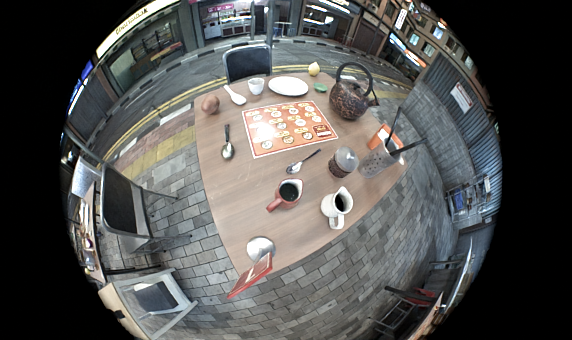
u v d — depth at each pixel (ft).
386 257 2.831
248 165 1.138
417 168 4.577
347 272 2.703
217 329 1.471
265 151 1.204
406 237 3.098
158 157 3.635
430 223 3.299
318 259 2.880
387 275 2.516
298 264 2.808
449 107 2.461
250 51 2.182
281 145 1.245
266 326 1.817
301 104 1.535
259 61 2.503
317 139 1.316
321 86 1.761
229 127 1.298
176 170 3.514
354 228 3.274
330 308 2.161
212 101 1.196
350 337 1.310
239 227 0.922
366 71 0.942
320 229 0.964
